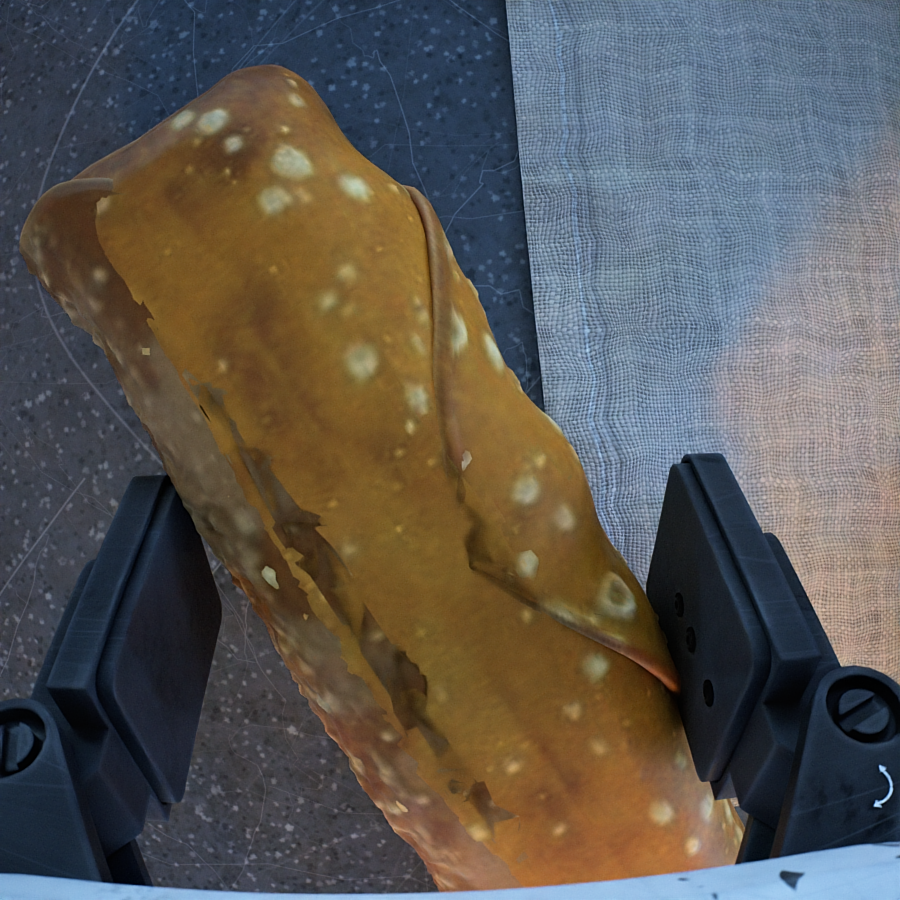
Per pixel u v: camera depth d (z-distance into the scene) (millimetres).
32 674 144
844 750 70
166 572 99
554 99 133
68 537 142
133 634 86
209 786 145
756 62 132
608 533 139
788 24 131
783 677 79
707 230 135
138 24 134
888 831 62
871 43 131
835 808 65
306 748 144
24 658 144
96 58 134
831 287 135
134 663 85
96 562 91
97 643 80
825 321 136
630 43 132
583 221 135
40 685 85
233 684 143
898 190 133
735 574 89
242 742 144
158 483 104
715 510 97
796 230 134
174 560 102
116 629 84
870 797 65
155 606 94
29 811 65
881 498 138
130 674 84
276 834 146
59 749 72
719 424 137
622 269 135
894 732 73
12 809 65
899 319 135
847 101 132
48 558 142
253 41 134
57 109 135
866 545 139
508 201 136
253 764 145
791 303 135
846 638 140
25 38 134
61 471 141
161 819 94
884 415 137
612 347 137
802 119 133
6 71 134
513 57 133
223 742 144
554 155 134
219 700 144
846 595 140
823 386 137
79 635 81
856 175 133
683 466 106
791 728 78
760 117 133
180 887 147
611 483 138
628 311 136
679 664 107
